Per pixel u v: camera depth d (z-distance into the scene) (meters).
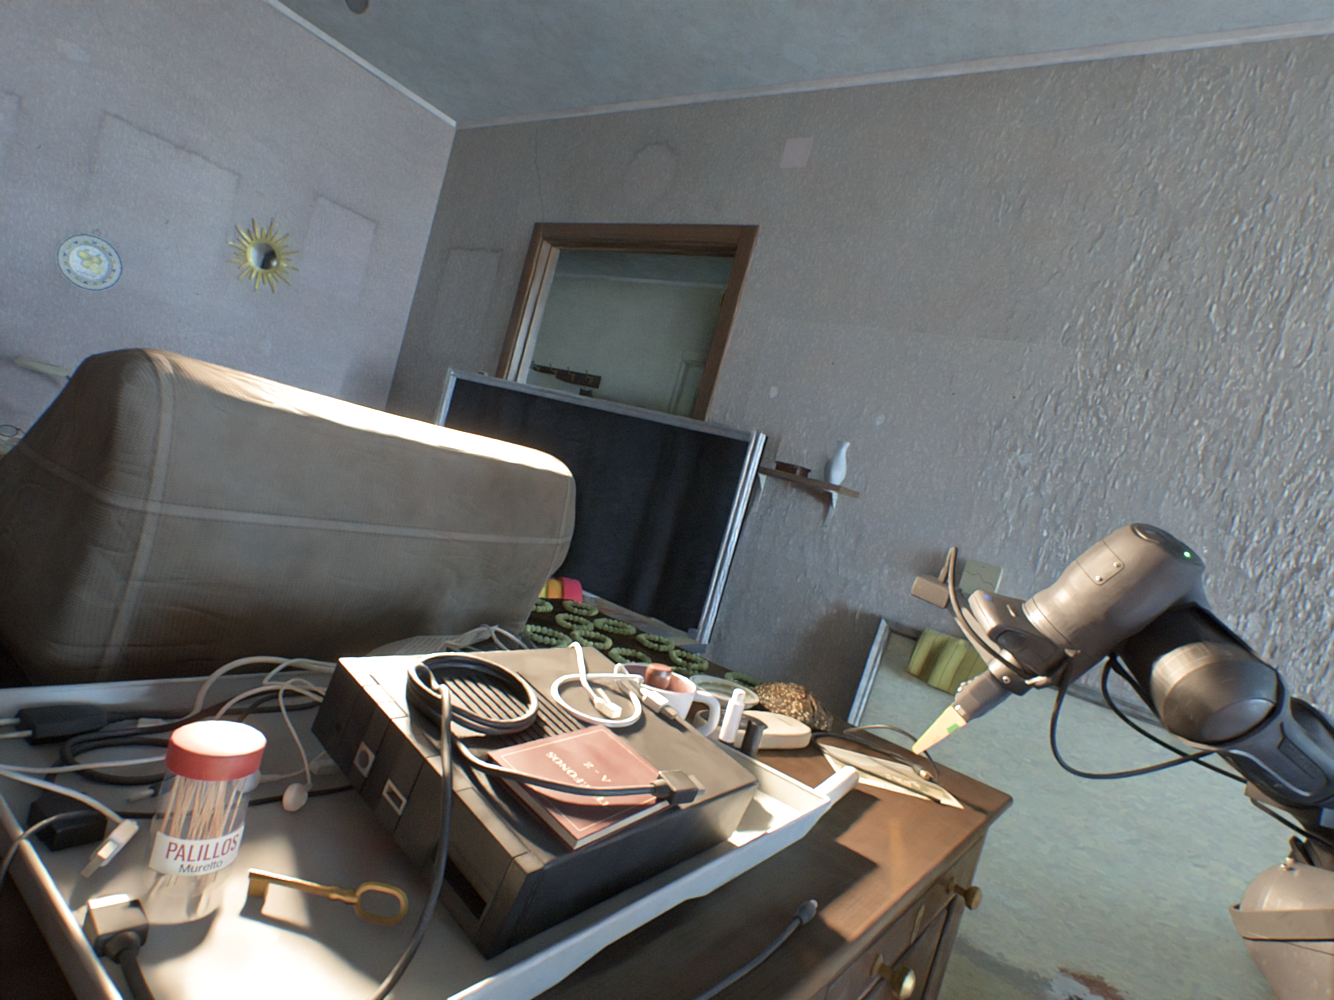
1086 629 0.725
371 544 0.658
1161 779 1.677
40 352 2.642
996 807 0.875
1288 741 0.681
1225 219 1.767
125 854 0.375
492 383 2.856
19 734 0.437
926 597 0.838
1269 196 1.723
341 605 0.653
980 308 2.076
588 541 2.526
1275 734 0.673
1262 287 1.710
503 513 0.780
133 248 2.777
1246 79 1.776
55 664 0.525
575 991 0.386
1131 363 1.844
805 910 0.510
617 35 2.526
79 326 2.709
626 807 0.431
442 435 0.767
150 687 0.523
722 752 0.579
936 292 2.154
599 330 5.831
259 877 0.369
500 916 0.365
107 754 0.458
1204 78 1.827
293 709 0.585
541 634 1.090
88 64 2.556
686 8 2.281
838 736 0.979
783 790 0.678
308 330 3.344
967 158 2.149
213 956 0.327
